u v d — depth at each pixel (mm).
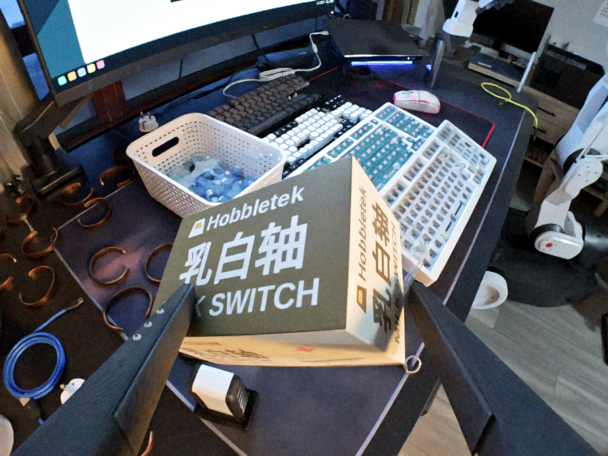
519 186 1868
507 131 797
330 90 860
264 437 312
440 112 821
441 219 519
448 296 443
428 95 796
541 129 1673
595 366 1085
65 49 361
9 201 522
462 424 73
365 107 803
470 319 1237
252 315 101
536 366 1096
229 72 1137
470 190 582
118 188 560
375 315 99
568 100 1493
